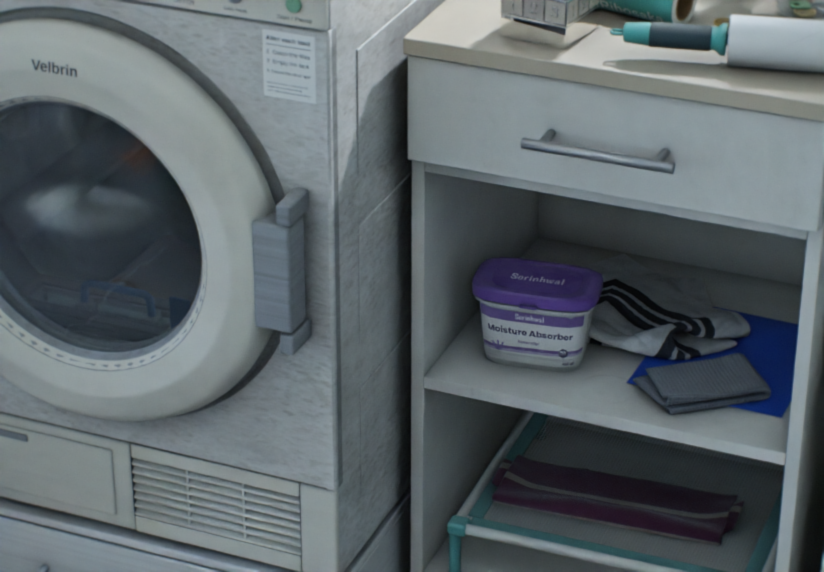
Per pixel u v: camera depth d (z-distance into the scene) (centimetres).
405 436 274.2
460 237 268.1
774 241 284.4
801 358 244.2
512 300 261.8
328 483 255.7
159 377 252.1
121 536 272.1
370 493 266.8
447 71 243.3
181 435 261.1
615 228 292.5
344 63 234.7
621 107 237.0
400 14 246.4
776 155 232.6
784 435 253.7
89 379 256.5
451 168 250.7
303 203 238.0
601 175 241.6
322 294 244.1
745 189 235.7
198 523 267.2
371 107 243.6
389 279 258.8
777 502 279.6
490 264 267.8
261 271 240.0
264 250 238.6
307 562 262.5
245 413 255.8
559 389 262.5
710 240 287.9
